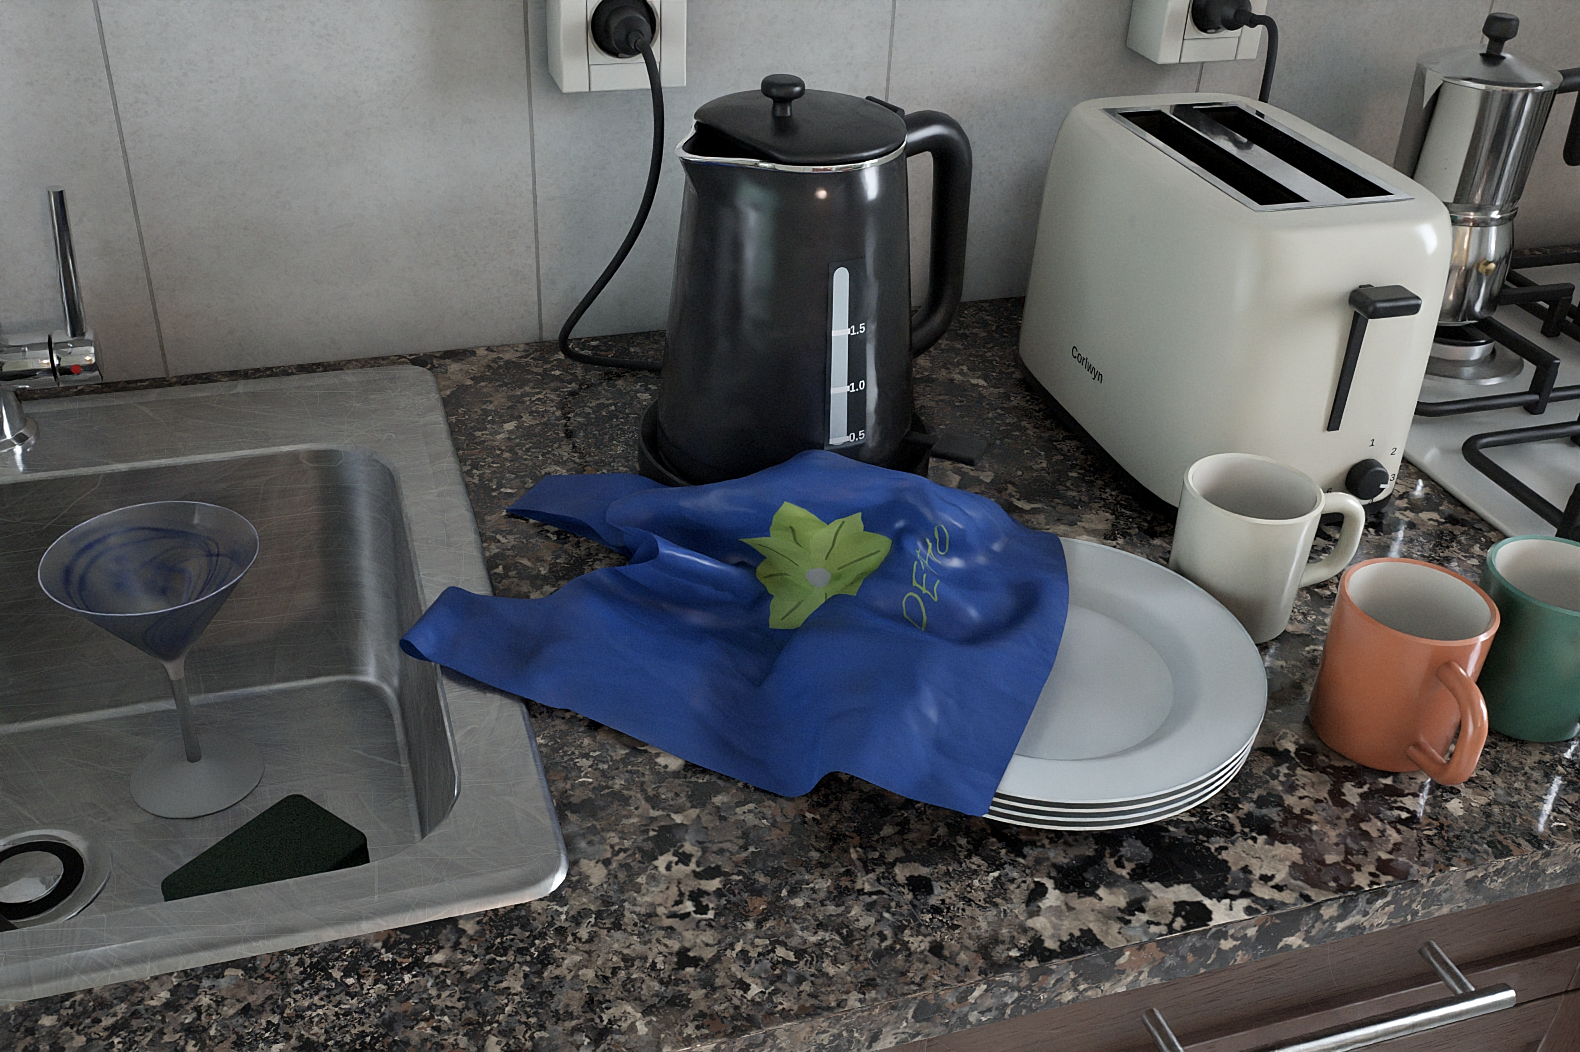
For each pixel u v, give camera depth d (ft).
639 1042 1.915
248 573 3.197
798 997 1.986
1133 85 3.710
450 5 3.125
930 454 2.963
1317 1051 2.369
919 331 3.193
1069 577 2.652
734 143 2.737
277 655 3.306
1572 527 2.938
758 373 2.786
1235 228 2.702
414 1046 1.894
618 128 3.370
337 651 3.342
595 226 3.474
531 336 3.569
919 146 2.932
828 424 2.834
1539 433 3.271
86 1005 1.924
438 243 3.382
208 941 2.003
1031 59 3.590
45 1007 1.918
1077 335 3.200
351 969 1.991
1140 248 2.928
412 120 3.224
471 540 2.831
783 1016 1.959
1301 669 2.635
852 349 2.787
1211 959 2.166
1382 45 3.870
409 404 3.272
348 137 3.201
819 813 2.278
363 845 2.815
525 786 2.279
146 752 3.147
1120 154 2.994
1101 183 3.047
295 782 3.092
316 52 3.093
